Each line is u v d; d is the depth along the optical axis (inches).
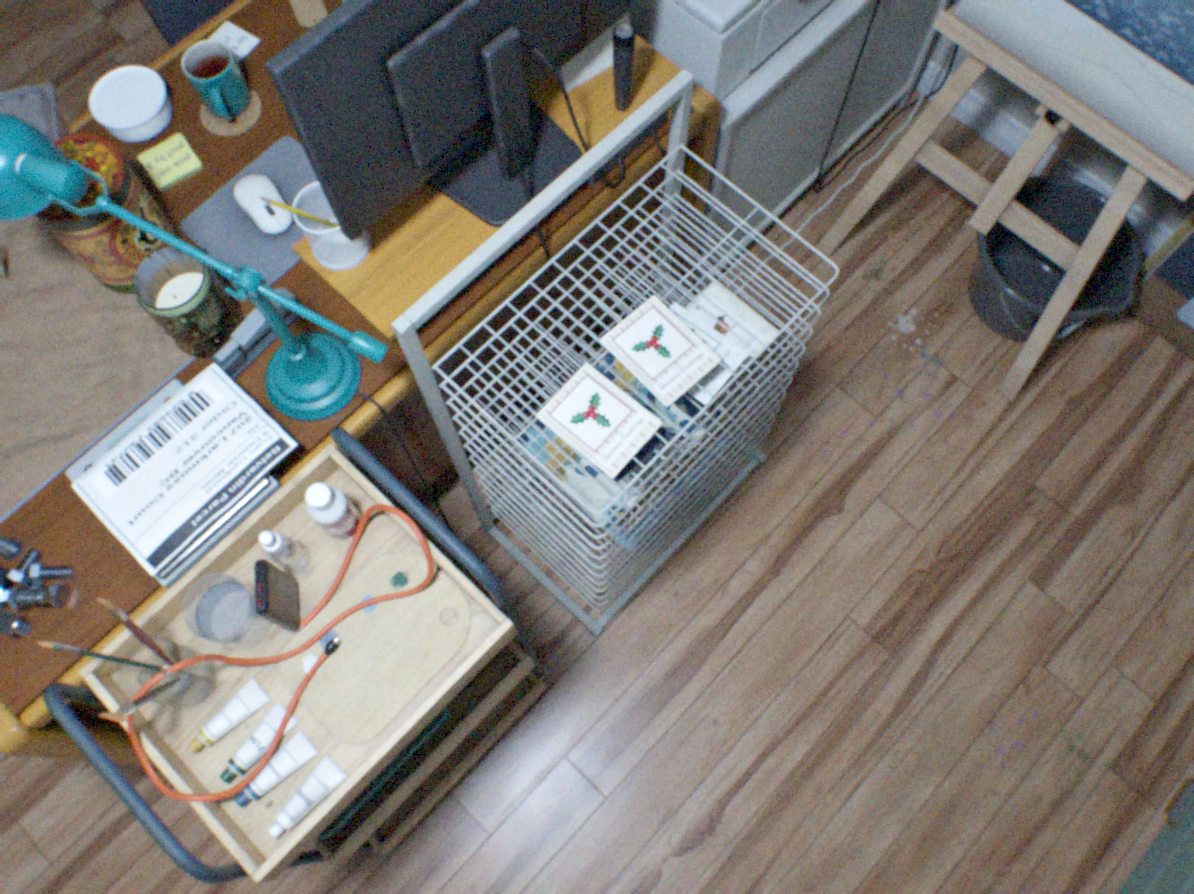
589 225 60.15
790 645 79.83
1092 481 84.59
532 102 57.47
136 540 49.99
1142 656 79.51
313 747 48.42
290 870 74.02
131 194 52.50
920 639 79.99
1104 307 79.49
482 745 71.31
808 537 82.89
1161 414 86.71
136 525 50.17
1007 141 94.85
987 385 87.63
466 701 61.83
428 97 45.85
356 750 48.38
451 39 44.22
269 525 51.58
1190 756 76.85
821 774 76.44
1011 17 64.79
